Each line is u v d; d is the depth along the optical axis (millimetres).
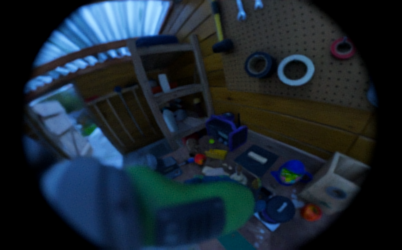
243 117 618
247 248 143
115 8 386
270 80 348
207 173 437
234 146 571
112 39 776
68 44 501
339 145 214
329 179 153
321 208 166
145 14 596
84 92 1252
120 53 1229
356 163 134
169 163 495
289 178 274
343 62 127
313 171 308
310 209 164
